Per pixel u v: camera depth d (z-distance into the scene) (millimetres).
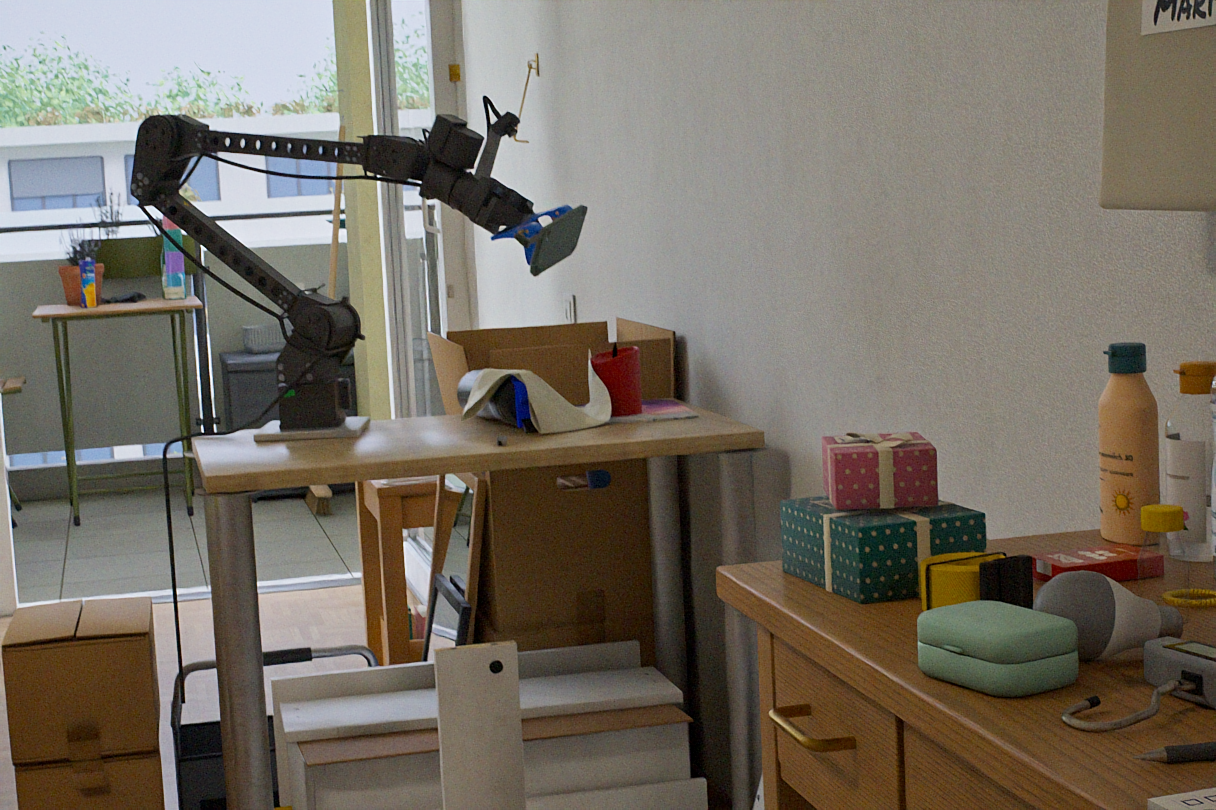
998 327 2198
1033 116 2075
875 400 2577
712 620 3391
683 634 3343
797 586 1630
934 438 2397
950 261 2311
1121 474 1724
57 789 3245
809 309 2797
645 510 3447
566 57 4133
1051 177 2046
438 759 2911
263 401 7071
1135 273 1892
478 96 5133
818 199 2727
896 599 1562
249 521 2745
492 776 2235
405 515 4030
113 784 3265
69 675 3229
